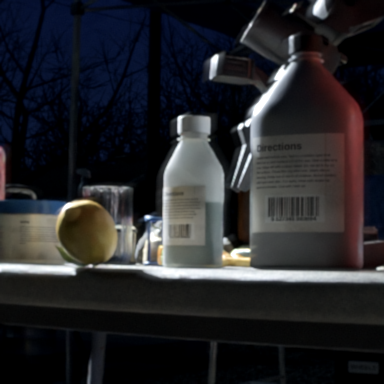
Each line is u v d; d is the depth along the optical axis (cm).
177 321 89.6
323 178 85.9
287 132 87.7
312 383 559.9
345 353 368.6
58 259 109.3
